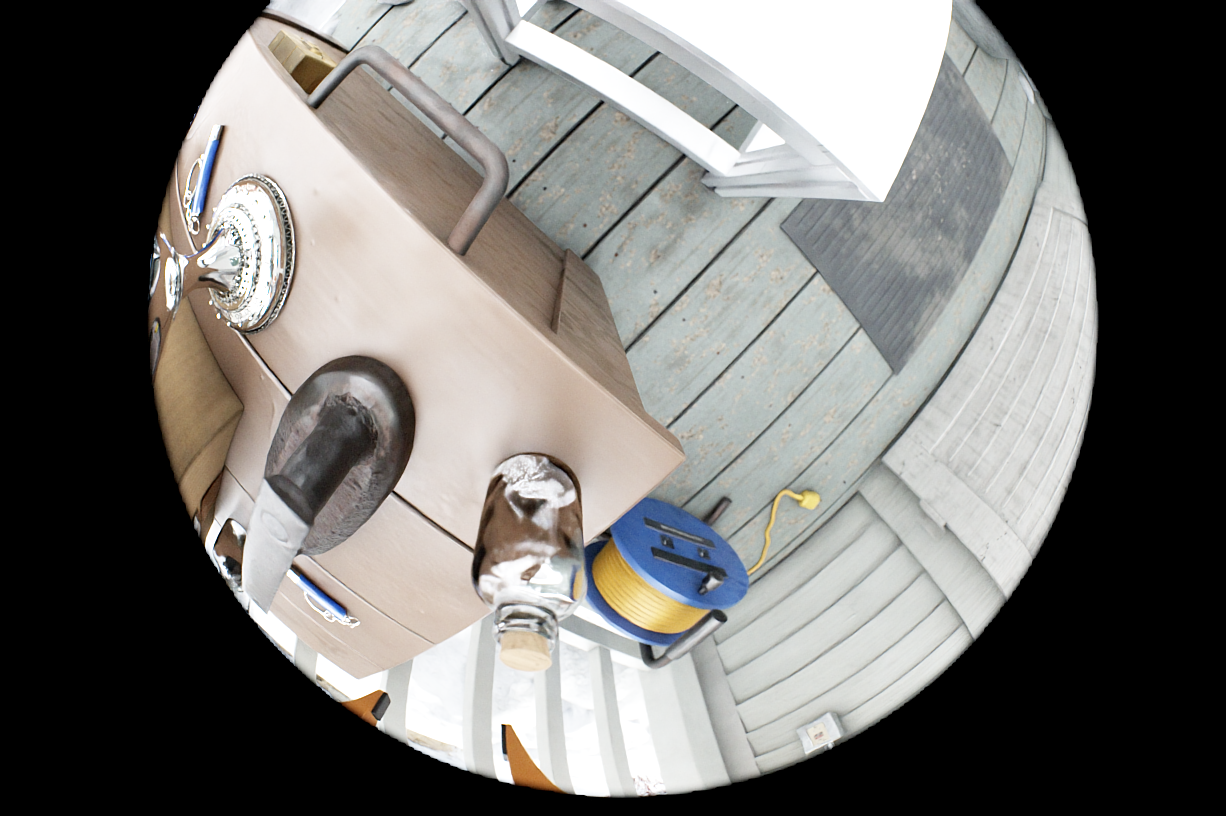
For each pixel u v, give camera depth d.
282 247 0.152
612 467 0.198
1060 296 0.546
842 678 0.507
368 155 0.230
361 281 0.168
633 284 0.706
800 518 0.858
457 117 0.163
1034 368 0.565
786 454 0.810
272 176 0.150
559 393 0.188
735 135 0.665
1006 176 0.721
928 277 0.752
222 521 0.191
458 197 0.354
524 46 0.480
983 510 0.501
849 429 0.816
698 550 0.653
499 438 0.190
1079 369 0.397
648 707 0.644
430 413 0.185
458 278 0.173
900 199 0.710
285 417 0.160
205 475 0.134
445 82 0.600
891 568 0.645
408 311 0.173
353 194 0.159
